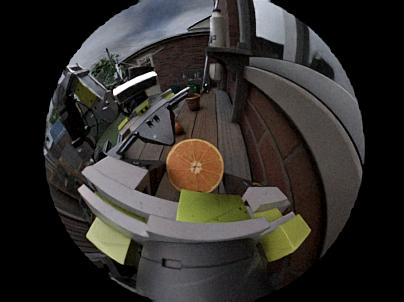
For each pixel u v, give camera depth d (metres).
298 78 0.096
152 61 2.213
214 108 0.516
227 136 0.371
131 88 0.103
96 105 0.098
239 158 0.306
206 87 0.647
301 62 0.065
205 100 0.596
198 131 0.399
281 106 0.100
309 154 0.072
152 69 0.143
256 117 0.259
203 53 2.138
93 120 1.563
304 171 0.079
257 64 0.265
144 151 0.352
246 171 0.274
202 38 1.601
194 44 1.818
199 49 2.000
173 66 2.553
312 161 0.065
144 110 0.133
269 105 0.176
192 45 1.852
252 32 0.221
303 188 0.074
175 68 2.635
